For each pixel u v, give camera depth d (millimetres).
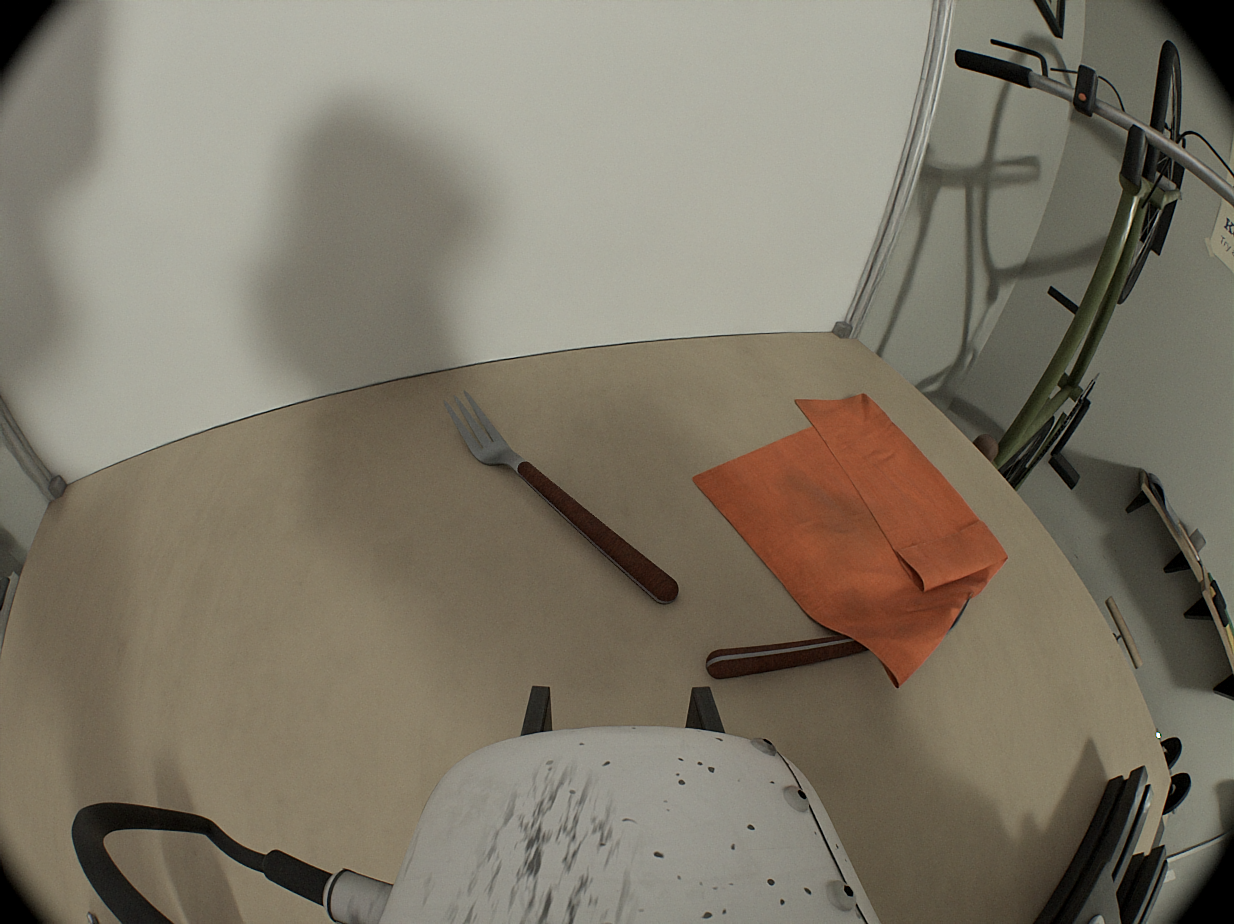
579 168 258
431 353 326
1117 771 90
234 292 210
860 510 270
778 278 398
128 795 69
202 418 257
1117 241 186
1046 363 759
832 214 353
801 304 436
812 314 455
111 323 154
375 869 103
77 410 164
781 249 371
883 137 289
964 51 213
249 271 206
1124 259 238
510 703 170
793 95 244
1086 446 670
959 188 484
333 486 243
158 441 241
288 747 131
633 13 171
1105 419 592
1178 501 356
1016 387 883
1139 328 417
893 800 135
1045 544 261
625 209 295
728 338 428
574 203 278
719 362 389
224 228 174
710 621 208
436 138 205
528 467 250
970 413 1075
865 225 375
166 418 234
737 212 326
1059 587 225
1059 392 558
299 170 178
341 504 235
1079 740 125
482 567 218
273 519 218
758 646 186
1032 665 178
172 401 229
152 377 205
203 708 127
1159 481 400
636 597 215
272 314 238
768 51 209
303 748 134
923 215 516
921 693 176
